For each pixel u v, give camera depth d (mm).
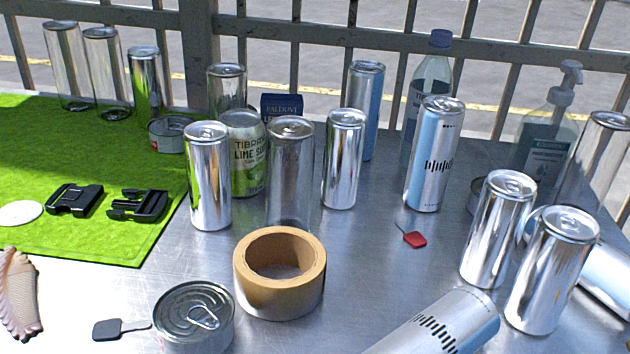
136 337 462
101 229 588
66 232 579
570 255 429
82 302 494
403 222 644
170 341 424
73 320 474
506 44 857
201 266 549
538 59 864
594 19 822
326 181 640
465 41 862
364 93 705
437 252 596
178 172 709
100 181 676
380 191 705
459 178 750
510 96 912
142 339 460
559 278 444
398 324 495
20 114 837
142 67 750
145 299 503
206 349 431
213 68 686
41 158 718
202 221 591
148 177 692
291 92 963
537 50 855
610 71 860
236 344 462
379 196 694
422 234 625
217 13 913
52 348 446
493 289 547
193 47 914
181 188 674
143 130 814
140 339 460
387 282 546
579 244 422
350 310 507
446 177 638
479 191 657
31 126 802
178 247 575
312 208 659
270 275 544
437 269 569
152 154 748
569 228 436
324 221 635
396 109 955
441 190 646
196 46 912
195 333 429
